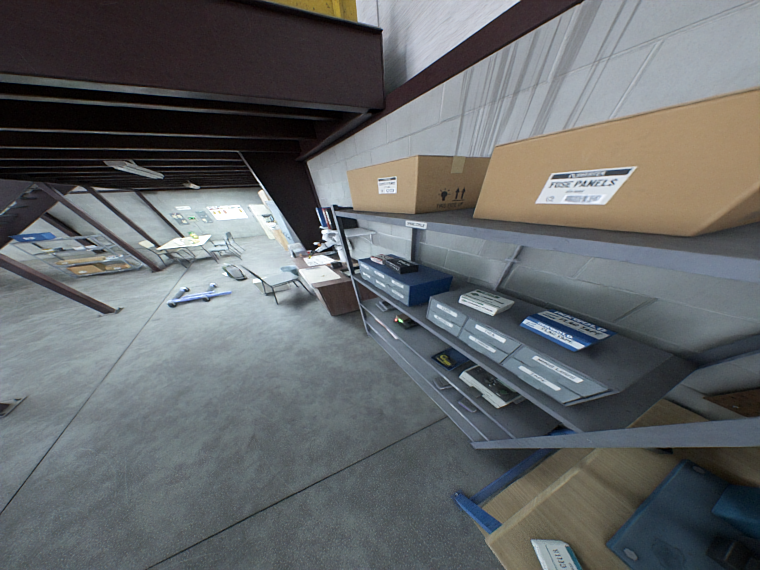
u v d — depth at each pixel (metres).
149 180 4.134
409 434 1.196
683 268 0.211
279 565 0.792
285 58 0.781
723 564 0.373
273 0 0.695
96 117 1.263
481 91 0.670
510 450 1.100
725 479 0.497
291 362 1.764
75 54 0.623
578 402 0.447
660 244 0.230
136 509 0.958
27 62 0.604
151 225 6.424
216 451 1.164
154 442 1.224
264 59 0.764
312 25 0.749
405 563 0.782
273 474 1.054
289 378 1.609
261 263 4.516
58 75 0.636
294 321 2.343
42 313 2.833
